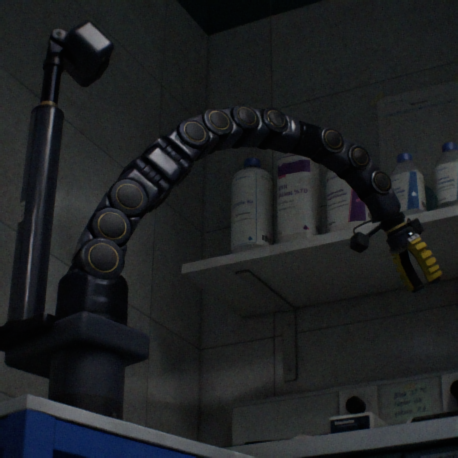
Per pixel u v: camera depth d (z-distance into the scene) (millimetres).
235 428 2164
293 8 2651
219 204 2498
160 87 2440
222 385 2282
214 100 2647
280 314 2287
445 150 1959
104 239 1383
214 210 2498
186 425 2219
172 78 2508
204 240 2475
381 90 2407
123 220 1417
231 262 2063
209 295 2401
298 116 2494
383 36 2471
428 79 2355
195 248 2433
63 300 1350
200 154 1574
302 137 1661
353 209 1991
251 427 2146
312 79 2521
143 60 2389
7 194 1812
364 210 1988
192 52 2644
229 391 2266
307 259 2040
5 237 1782
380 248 1991
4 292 1747
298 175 2092
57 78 1594
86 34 1602
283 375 2218
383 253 2011
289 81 2554
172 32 2561
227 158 2546
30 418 1004
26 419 1001
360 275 2108
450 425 1353
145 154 1494
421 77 2367
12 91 1888
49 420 1020
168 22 2552
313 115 2473
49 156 1514
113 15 2301
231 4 2766
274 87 2569
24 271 1424
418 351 2089
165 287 2264
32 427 1002
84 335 1281
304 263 2058
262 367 2252
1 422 1033
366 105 2410
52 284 1882
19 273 1425
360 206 1991
